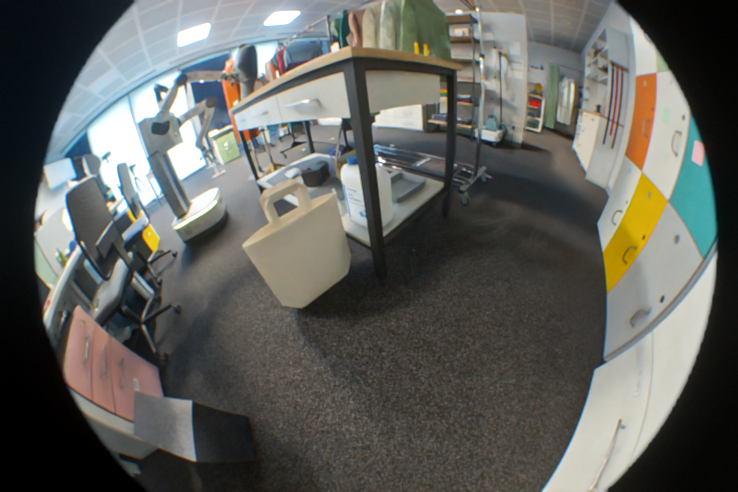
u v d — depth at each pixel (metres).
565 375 0.465
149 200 2.841
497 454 0.338
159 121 0.699
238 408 0.514
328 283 0.937
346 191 0.844
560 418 0.346
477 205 1.348
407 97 0.633
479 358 0.629
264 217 1.519
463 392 0.546
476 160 1.304
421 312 0.816
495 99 2.215
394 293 0.902
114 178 1.724
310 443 0.445
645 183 0.357
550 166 1.903
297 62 0.536
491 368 0.589
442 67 0.638
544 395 0.444
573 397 0.382
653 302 0.214
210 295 0.956
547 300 0.737
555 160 2.084
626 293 0.406
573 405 0.358
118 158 1.776
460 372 0.604
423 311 0.818
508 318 0.724
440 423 0.478
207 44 1.867
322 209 0.742
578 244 0.947
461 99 2.287
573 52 2.234
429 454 0.398
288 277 0.752
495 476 0.272
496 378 0.555
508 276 0.882
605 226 0.798
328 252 0.853
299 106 0.623
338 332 0.783
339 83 0.455
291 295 0.806
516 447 0.334
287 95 0.627
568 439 0.261
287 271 0.738
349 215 0.947
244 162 3.140
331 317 0.838
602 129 1.160
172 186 1.092
